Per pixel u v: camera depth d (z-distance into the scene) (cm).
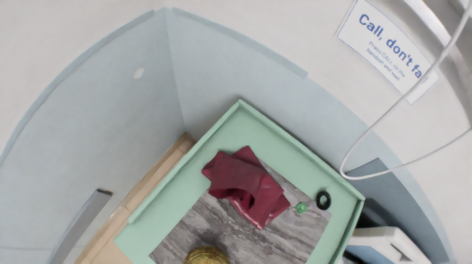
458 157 12.9
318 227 34.7
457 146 12.7
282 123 53.3
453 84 9.9
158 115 83.7
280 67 38.8
